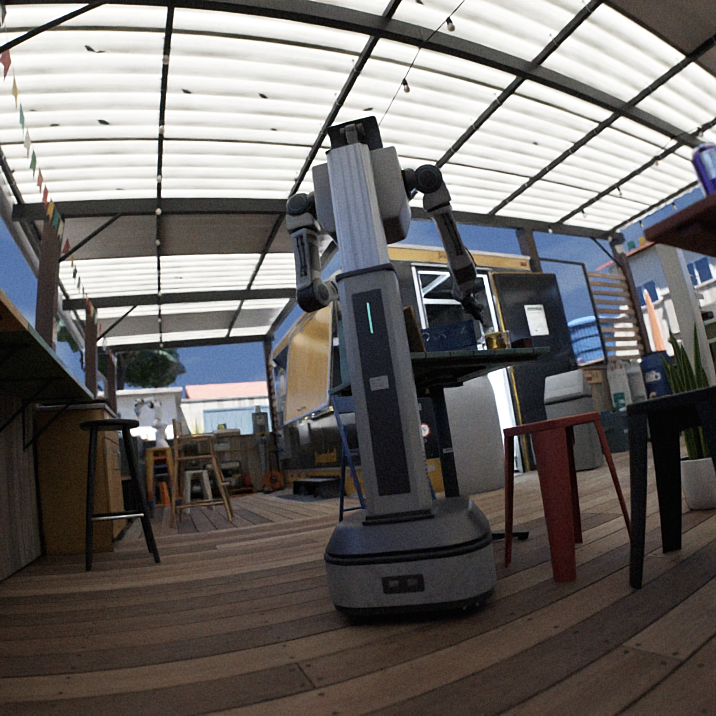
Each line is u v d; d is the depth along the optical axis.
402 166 3.970
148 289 5.600
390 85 2.955
